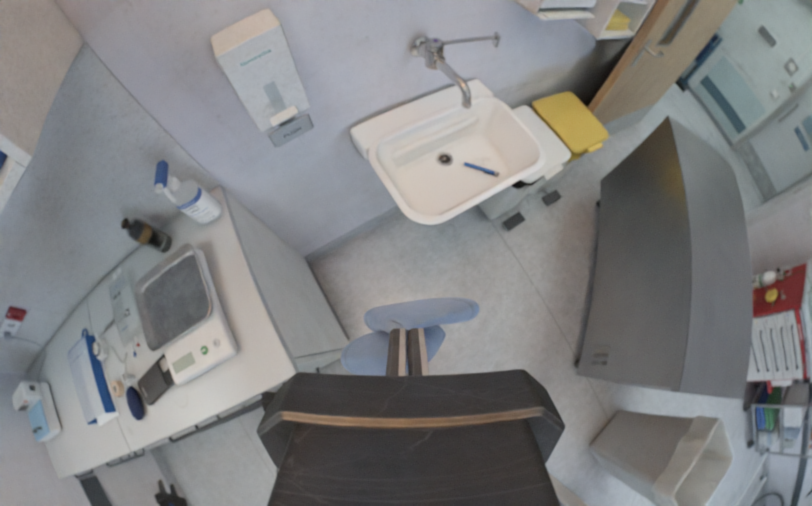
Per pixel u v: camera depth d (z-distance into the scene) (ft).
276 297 2.421
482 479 0.209
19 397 1.062
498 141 3.055
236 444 4.222
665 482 1.935
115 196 1.572
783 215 2.733
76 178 1.163
